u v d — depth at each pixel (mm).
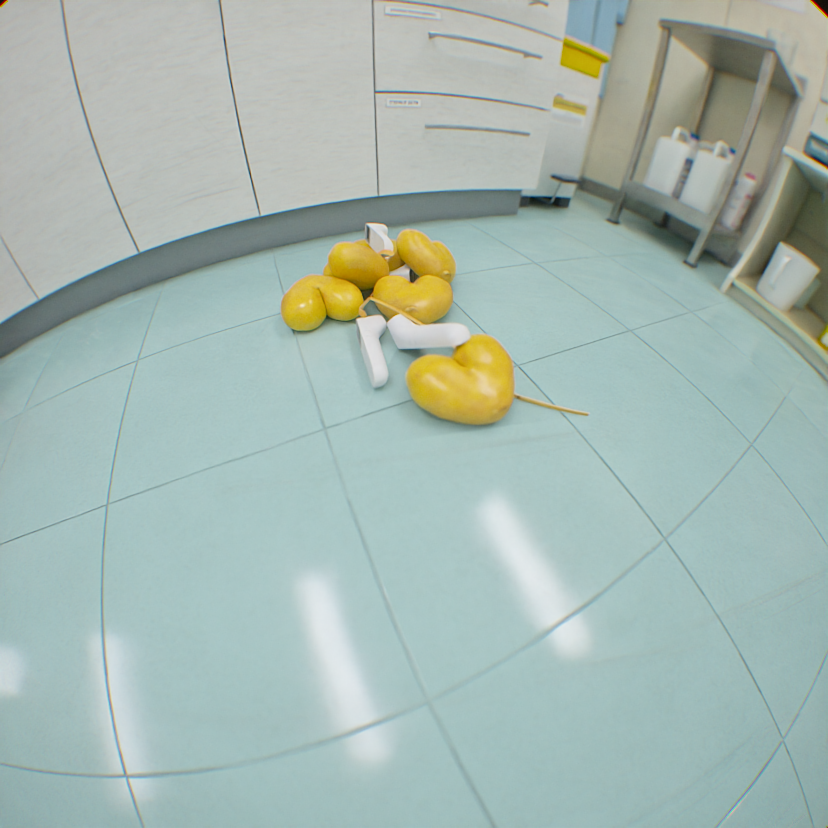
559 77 646
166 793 125
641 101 879
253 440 353
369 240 570
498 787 153
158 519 284
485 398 331
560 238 816
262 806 136
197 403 389
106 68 238
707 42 359
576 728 177
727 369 461
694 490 309
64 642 186
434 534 287
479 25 420
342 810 141
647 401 401
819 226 487
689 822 94
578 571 261
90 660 183
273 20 314
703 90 601
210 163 482
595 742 167
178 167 456
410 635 231
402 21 386
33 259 398
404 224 832
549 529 288
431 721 189
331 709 193
